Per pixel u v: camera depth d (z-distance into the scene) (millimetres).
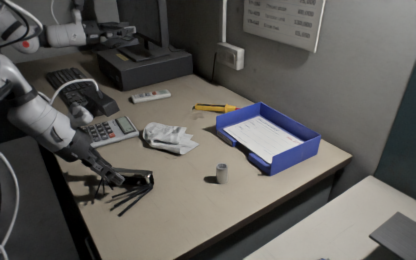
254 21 1001
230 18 1110
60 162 843
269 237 823
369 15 701
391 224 583
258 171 798
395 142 740
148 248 599
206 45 1293
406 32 649
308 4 814
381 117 753
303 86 927
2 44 411
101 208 692
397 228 574
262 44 1016
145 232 633
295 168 806
